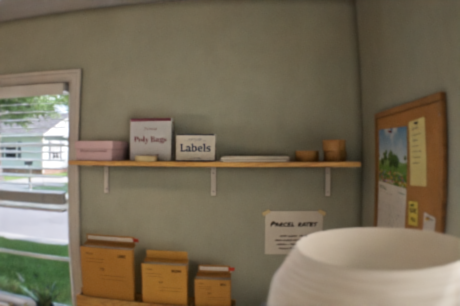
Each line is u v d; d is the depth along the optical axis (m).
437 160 0.915
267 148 1.806
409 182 1.117
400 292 0.311
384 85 1.401
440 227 0.869
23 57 1.962
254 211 1.802
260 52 1.825
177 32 1.871
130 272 1.684
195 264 1.822
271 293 0.430
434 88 0.950
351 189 1.757
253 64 1.826
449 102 0.861
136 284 1.849
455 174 0.829
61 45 1.938
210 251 1.816
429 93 0.985
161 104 1.866
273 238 1.786
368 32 1.583
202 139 1.654
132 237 1.751
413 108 1.085
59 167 1.924
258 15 1.832
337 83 1.781
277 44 1.818
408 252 0.526
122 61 1.896
